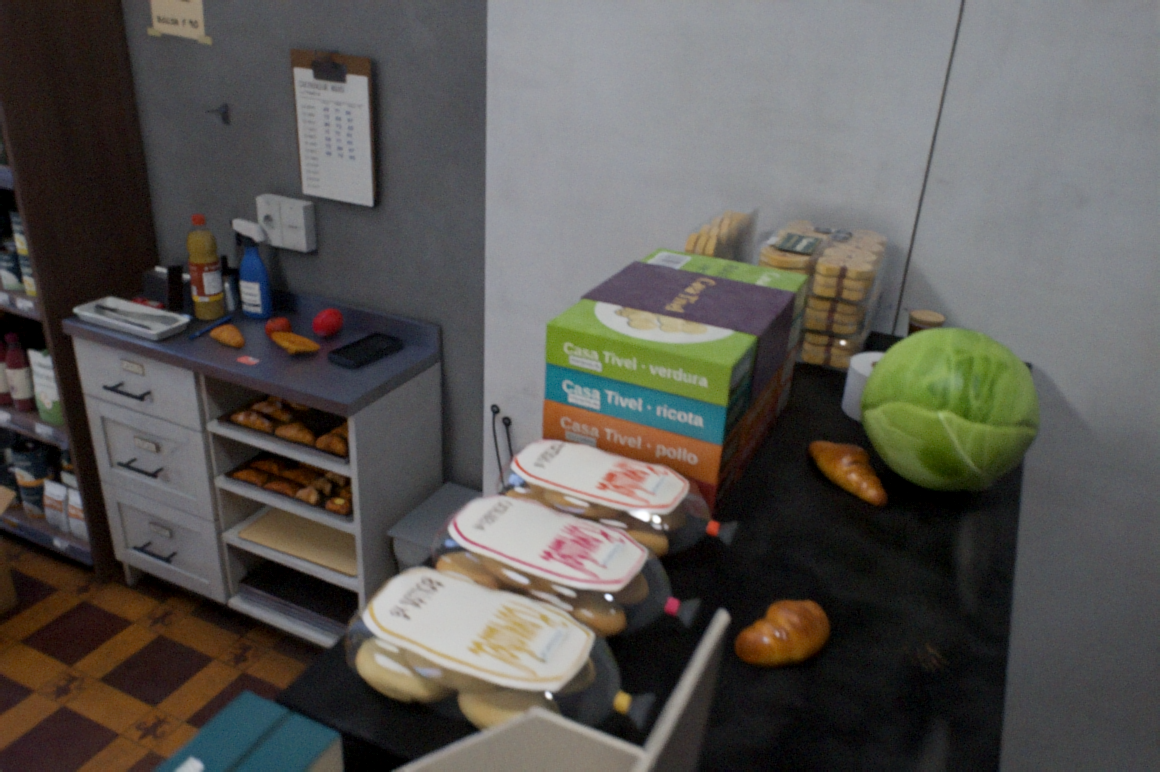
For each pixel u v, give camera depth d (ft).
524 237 5.469
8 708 7.486
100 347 7.686
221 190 8.003
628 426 2.973
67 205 7.681
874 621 2.566
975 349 2.985
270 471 7.821
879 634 2.517
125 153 8.067
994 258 4.402
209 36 7.442
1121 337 4.291
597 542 2.496
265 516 8.179
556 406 3.067
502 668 2.056
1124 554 4.651
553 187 5.265
